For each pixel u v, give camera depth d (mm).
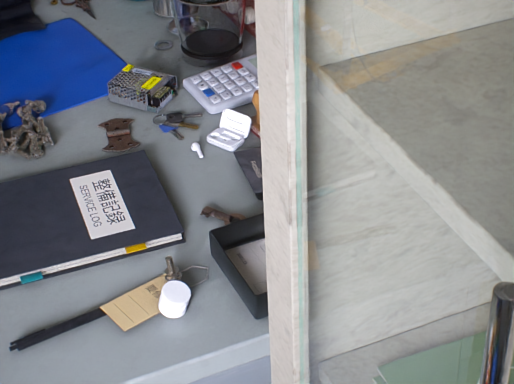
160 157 1266
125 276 1076
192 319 1016
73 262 1085
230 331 999
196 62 1456
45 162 1267
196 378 983
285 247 768
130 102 1365
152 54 1500
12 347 981
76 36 1555
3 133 1302
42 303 1045
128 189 1181
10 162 1270
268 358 1027
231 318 1015
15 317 1028
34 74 1457
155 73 1385
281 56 663
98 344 991
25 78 1448
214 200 1185
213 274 1073
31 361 975
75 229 1120
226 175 1227
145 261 1095
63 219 1137
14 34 1554
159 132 1316
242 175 1226
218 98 1354
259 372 1034
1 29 1572
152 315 1012
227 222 1138
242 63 1430
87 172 1214
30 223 1133
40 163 1265
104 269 1087
